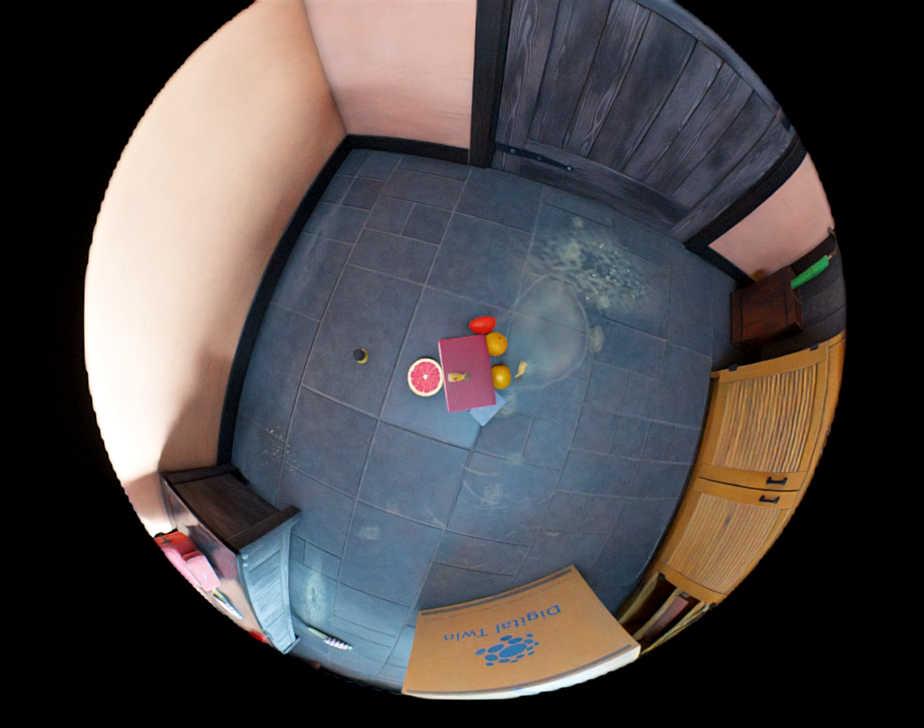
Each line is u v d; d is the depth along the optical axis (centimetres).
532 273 97.6
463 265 97.4
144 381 36.3
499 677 20.5
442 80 69.3
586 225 102.5
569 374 89.6
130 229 23.9
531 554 74.5
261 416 83.4
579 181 97.4
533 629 43.0
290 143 73.2
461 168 107.4
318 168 95.3
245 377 86.4
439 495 80.0
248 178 62.5
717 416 75.3
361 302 93.8
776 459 34.7
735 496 46.4
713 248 93.0
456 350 81.2
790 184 33.7
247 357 86.1
